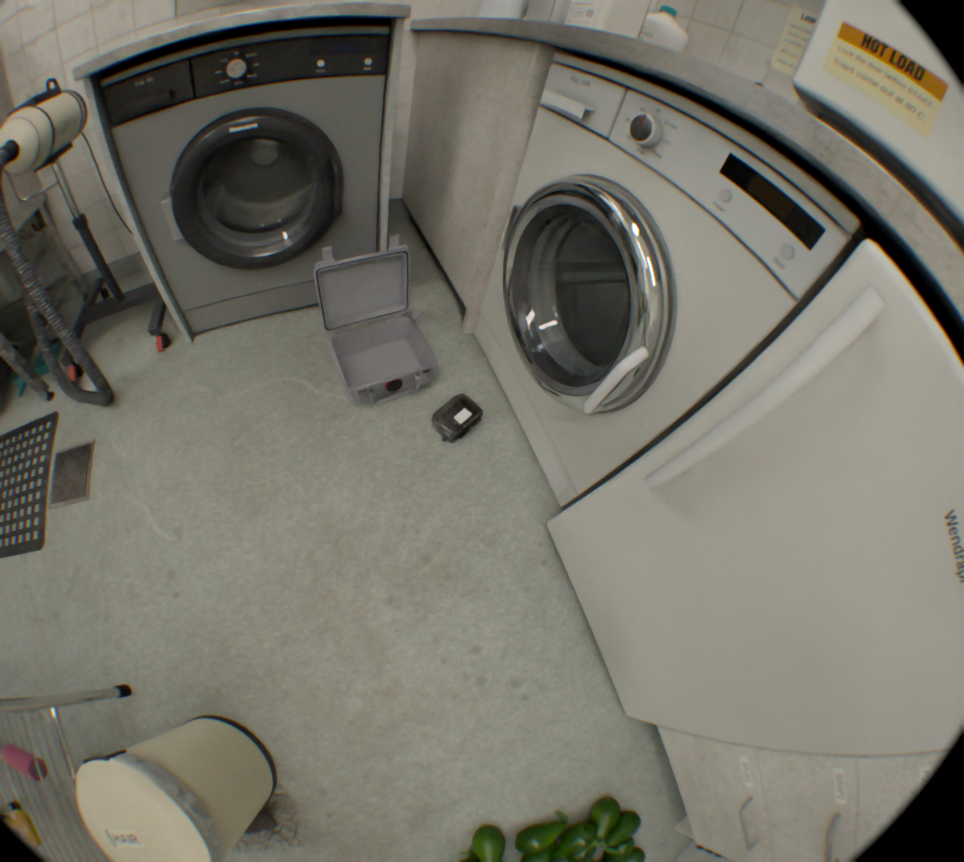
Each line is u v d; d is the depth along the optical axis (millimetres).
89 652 431
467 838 386
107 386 710
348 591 687
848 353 172
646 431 533
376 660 616
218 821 193
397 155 1219
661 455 430
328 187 732
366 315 971
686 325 414
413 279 1249
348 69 519
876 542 146
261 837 306
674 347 444
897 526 126
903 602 102
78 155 576
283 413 889
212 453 793
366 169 766
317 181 721
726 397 317
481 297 1008
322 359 1000
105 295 987
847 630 157
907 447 121
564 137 503
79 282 916
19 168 278
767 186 232
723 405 323
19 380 700
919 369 105
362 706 554
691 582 392
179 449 777
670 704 418
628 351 480
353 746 498
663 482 370
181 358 925
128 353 899
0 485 530
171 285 786
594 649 675
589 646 678
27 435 651
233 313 979
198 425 824
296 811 375
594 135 442
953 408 75
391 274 925
